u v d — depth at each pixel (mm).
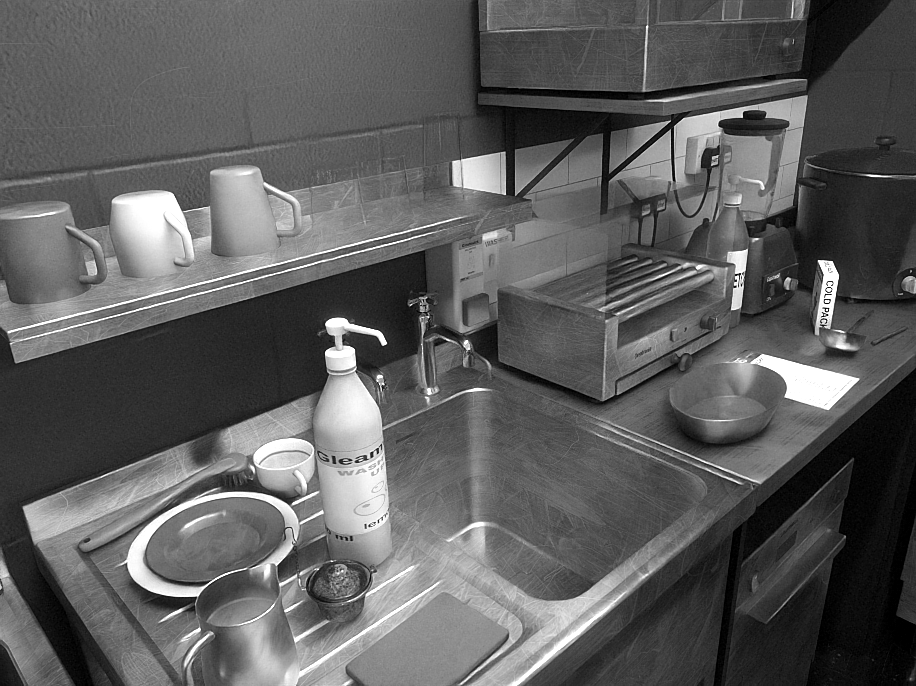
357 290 1254
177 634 832
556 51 1146
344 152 1166
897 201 1579
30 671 819
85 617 851
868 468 1738
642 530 1176
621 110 1115
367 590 826
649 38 1034
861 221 1619
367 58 1151
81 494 1004
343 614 847
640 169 1716
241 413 1161
